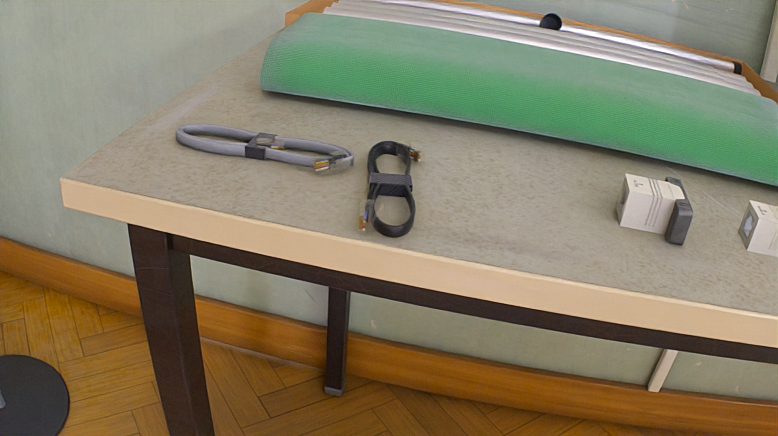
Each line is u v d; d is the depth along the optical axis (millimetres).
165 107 463
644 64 610
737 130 421
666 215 347
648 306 301
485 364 1127
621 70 487
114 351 1194
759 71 778
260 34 942
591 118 436
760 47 761
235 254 393
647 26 798
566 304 312
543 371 1117
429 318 1125
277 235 334
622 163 439
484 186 387
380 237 328
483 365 1127
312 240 330
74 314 1273
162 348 448
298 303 1180
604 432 1107
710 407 1058
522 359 1122
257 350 1245
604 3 799
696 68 624
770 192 423
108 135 1103
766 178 416
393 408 1146
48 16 1011
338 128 447
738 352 341
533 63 482
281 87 480
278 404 1129
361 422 1109
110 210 356
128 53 1010
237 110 465
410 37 508
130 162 380
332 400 1151
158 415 1065
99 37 1008
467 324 1112
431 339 1147
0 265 1358
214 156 395
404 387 1197
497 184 391
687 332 303
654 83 473
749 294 302
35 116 1127
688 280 312
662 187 354
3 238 1322
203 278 1211
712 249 342
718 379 1045
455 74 457
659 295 299
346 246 327
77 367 1136
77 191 356
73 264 1273
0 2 1020
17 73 1089
